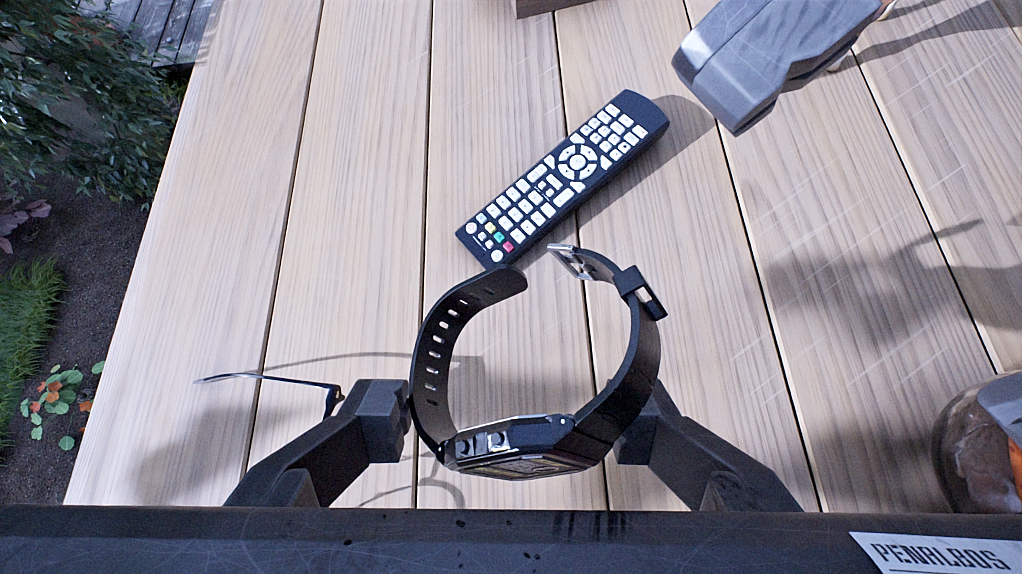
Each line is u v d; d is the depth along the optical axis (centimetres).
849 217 27.5
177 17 143.1
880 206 27.5
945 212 26.8
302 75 38.0
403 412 10.9
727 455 7.9
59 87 93.3
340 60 38.1
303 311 29.7
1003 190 26.9
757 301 26.3
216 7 89.1
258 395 28.2
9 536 5.9
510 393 26.1
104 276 122.3
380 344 28.2
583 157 28.9
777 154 29.7
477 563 5.3
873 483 22.3
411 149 33.6
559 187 28.6
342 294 29.8
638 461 9.8
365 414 9.4
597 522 5.9
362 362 27.9
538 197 28.6
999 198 26.8
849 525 5.8
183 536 5.8
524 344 27.0
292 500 7.1
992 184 27.1
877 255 26.4
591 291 27.8
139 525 6.0
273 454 8.2
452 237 30.4
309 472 8.4
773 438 23.6
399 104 35.4
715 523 5.8
